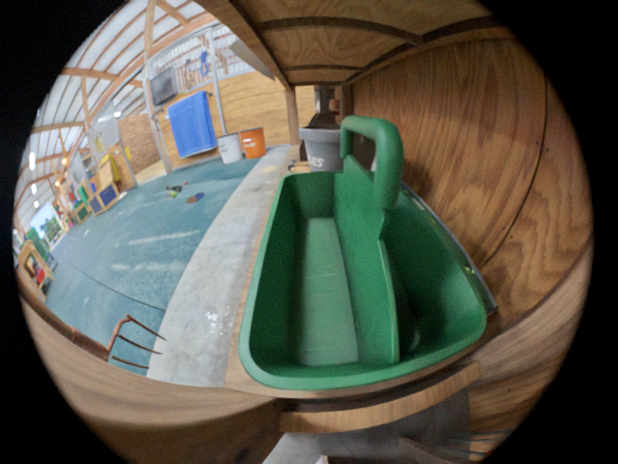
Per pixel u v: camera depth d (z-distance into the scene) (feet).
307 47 1.041
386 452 0.314
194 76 6.966
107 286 1.520
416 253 0.765
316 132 1.221
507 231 0.527
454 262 0.485
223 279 1.763
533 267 0.274
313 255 1.137
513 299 0.401
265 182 3.840
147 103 4.504
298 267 1.067
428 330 0.559
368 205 0.524
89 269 1.797
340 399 0.795
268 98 5.701
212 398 0.271
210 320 1.361
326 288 0.930
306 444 0.499
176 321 1.306
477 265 0.827
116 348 0.797
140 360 0.831
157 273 1.832
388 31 0.499
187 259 2.040
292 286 0.949
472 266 0.809
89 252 2.380
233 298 1.569
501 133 0.398
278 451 0.439
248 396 0.432
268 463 0.328
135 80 5.900
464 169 0.897
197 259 2.031
